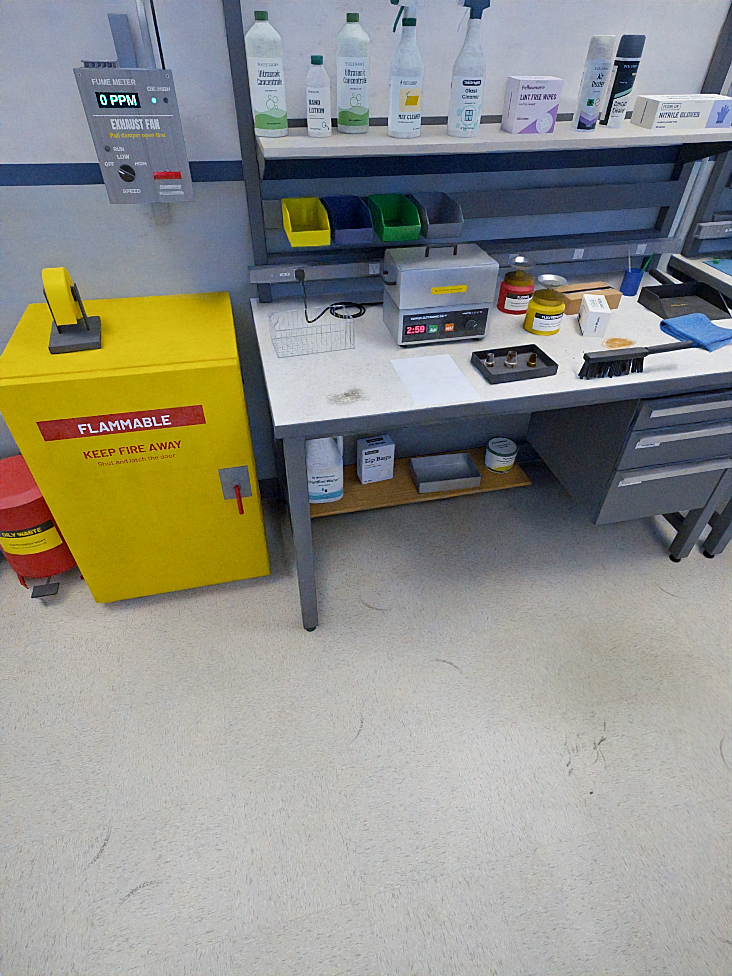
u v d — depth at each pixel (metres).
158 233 1.626
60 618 1.884
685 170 1.830
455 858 1.375
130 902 1.301
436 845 1.395
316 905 1.300
